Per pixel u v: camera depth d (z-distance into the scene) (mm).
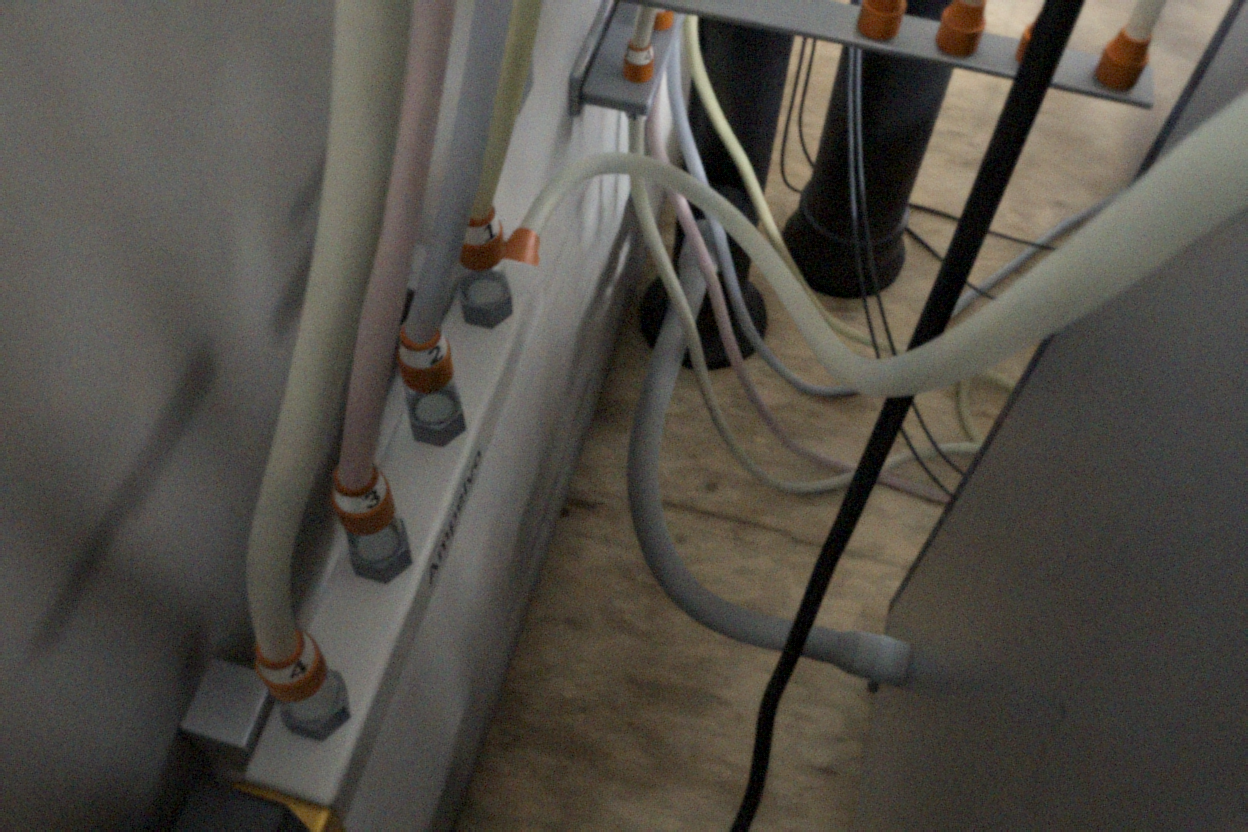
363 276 180
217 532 333
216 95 274
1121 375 467
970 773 551
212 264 292
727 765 890
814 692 924
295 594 408
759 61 815
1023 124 396
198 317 292
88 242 237
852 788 882
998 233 1198
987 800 510
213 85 271
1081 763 404
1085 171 1263
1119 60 435
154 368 276
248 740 336
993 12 1415
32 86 208
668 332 864
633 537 997
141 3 235
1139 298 466
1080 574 458
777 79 840
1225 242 384
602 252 896
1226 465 342
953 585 699
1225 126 107
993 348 186
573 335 855
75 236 232
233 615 358
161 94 251
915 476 1039
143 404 275
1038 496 552
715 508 1015
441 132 446
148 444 282
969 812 535
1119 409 459
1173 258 435
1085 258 142
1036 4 1427
